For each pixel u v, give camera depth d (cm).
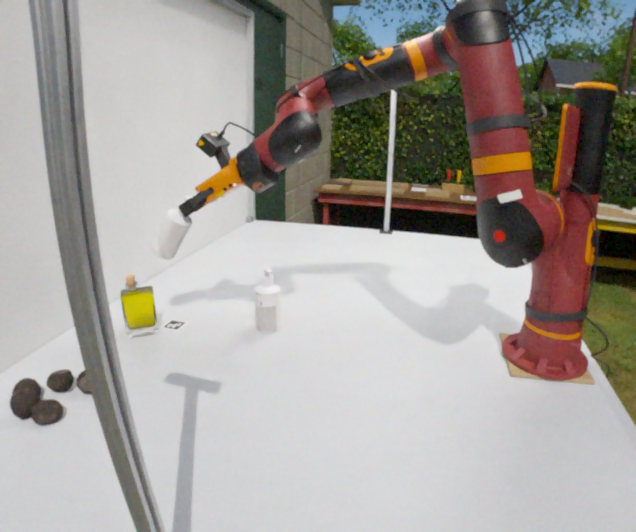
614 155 349.5
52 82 20.7
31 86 80.8
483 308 119.6
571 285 81.0
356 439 69.5
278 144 80.4
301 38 287.8
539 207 69.5
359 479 61.0
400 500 56.9
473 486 58.8
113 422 29.1
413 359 93.8
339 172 427.7
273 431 71.1
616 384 210.9
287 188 299.5
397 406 78.0
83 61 94.1
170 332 103.4
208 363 90.8
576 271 80.1
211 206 174.8
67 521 50.0
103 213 111.8
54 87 20.7
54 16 19.3
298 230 198.4
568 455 63.3
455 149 387.5
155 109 127.8
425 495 57.6
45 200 90.6
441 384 84.6
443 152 392.5
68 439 65.2
